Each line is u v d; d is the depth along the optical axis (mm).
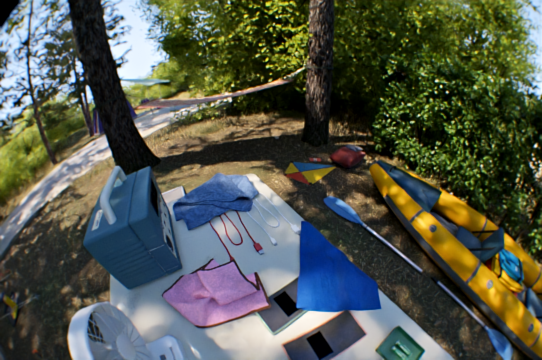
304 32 2337
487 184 1171
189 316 291
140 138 2201
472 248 904
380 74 1922
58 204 1747
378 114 2184
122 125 1836
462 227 1140
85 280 897
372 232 1352
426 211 1155
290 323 303
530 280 484
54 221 1404
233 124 3981
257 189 659
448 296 842
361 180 2001
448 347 570
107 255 253
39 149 3556
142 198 316
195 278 373
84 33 689
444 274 985
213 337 278
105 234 237
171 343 236
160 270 352
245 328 298
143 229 284
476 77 1008
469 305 729
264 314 314
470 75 936
